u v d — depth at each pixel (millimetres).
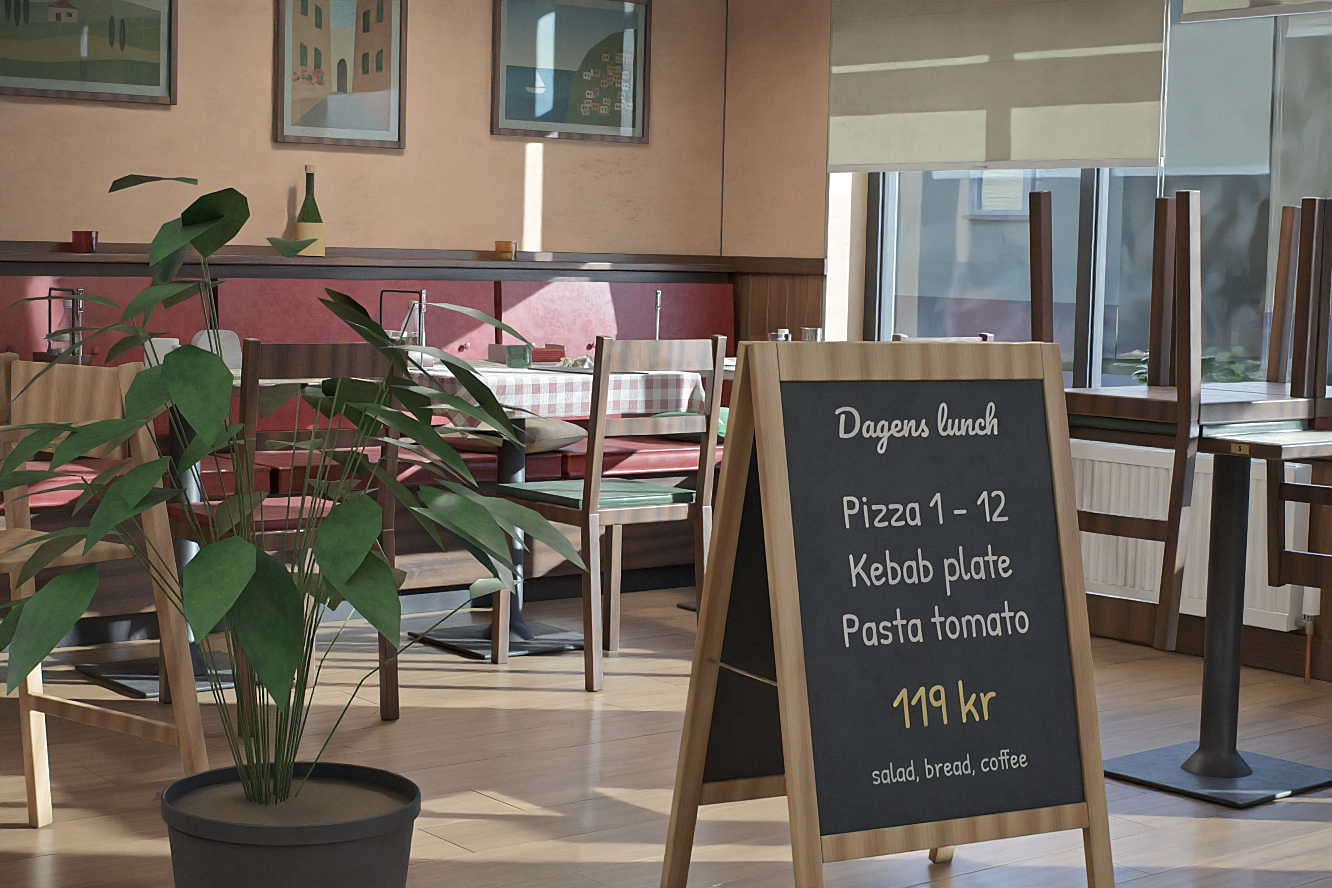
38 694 3776
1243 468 4375
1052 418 3467
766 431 3212
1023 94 6234
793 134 7087
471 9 6701
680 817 3477
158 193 6109
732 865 3739
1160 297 4479
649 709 5005
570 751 4565
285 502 4989
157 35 6047
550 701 5067
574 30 6928
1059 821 3365
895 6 6639
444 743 4610
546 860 3743
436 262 6545
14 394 3641
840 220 6988
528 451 6322
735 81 7310
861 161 6782
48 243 5897
